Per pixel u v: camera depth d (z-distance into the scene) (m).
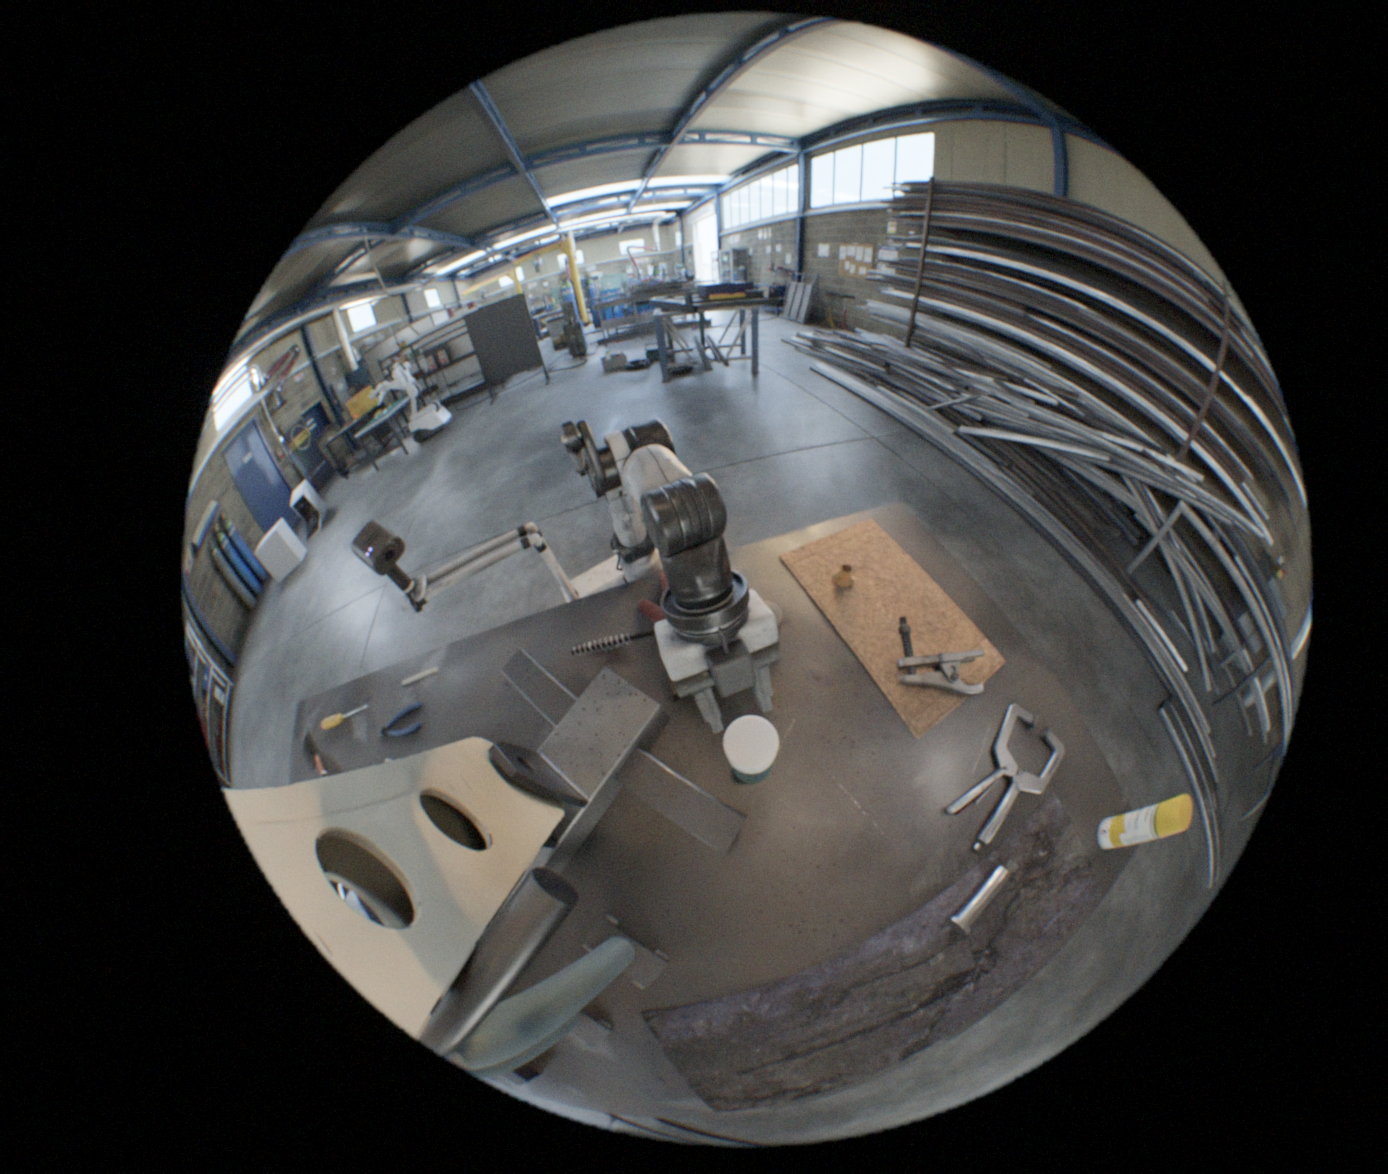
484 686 0.551
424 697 0.520
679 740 0.507
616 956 0.245
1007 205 1.553
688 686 0.262
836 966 0.273
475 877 0.109
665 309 3.590
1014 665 0.561
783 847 0.400
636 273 15.368
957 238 2.537
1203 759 0.630
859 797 0.441
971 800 0.403
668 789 0.407
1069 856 0.303
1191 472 1.080
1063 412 2.209
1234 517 0.726
